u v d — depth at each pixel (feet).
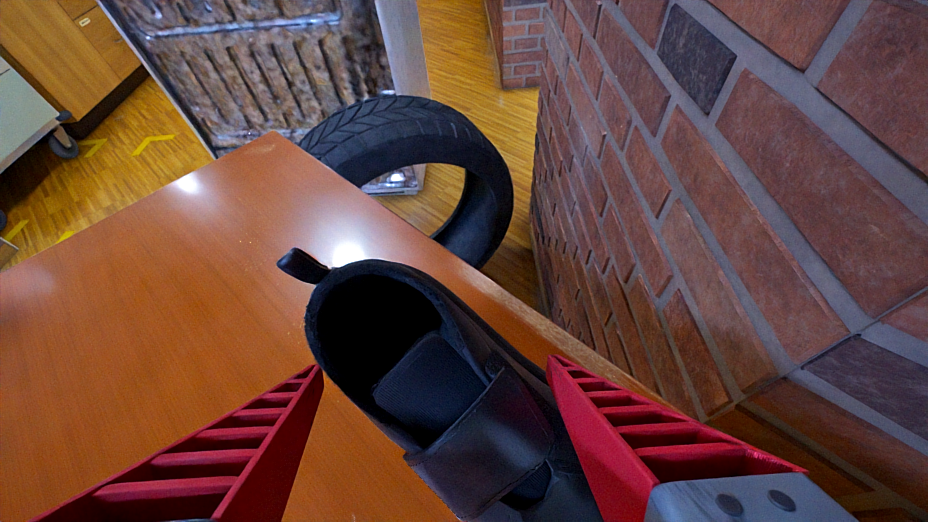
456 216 4.001
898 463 0.739
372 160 2.348
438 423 0.395
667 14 1.148
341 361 0.493
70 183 5.740
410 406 0.387
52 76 5.938
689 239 1.099
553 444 0.393
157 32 3.390
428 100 2.738
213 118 4.033
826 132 0.666
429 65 7.218
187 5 3.180
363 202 1.235
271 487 0.293
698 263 1.064
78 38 6.386
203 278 1.086
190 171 5.674
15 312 1.065
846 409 0.756
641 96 1.330
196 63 3.568
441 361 0.390
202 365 0.912
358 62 3.530
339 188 1.290
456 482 0.386
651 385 1.440
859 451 0.786
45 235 5.026
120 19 3.323
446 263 1.046
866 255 0.603
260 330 0.961
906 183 0.549
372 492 0.715
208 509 0.255
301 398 0.365
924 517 0.789
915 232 0.533
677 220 1.156
